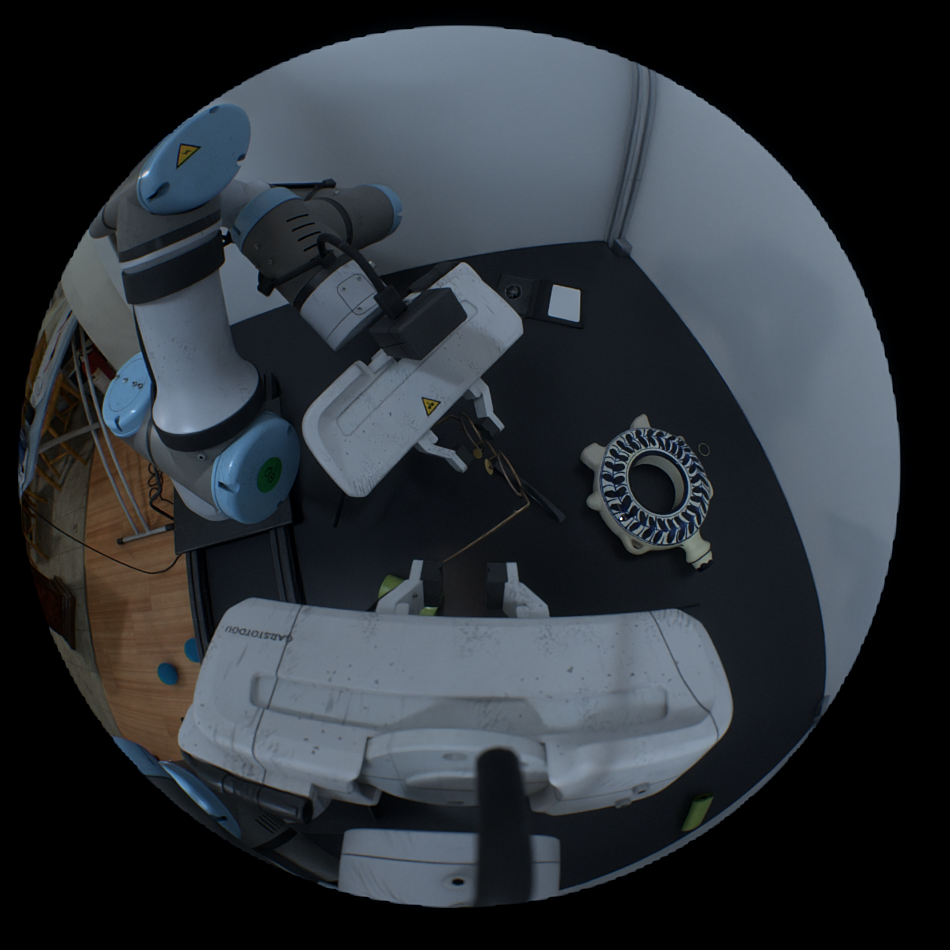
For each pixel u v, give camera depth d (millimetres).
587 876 244
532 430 506
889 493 218
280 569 419
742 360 482
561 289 612
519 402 523
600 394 527
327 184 304
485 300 310
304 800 85
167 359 197
